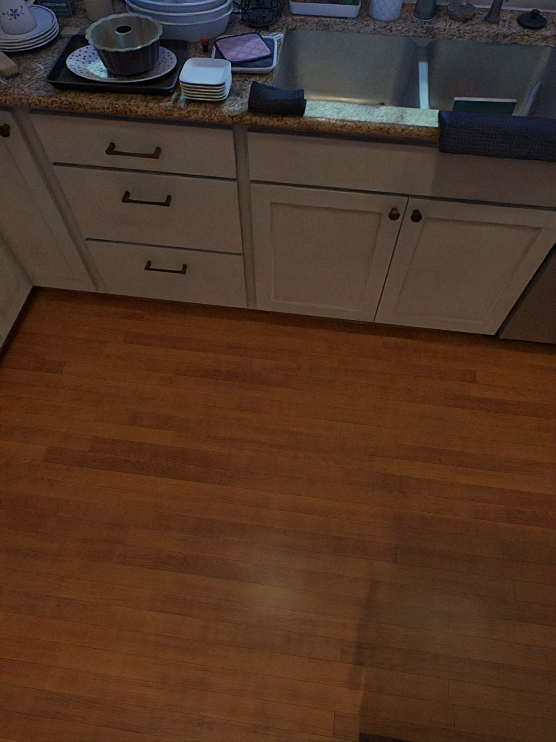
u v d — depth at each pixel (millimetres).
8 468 1671
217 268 1703
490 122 1150
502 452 1709
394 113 1195
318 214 1453
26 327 1979
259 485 1644
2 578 1490
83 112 1285
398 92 1578
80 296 2063
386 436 1739
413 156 1246
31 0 1307
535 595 1472
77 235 1684
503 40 1428
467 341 1953
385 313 1791
